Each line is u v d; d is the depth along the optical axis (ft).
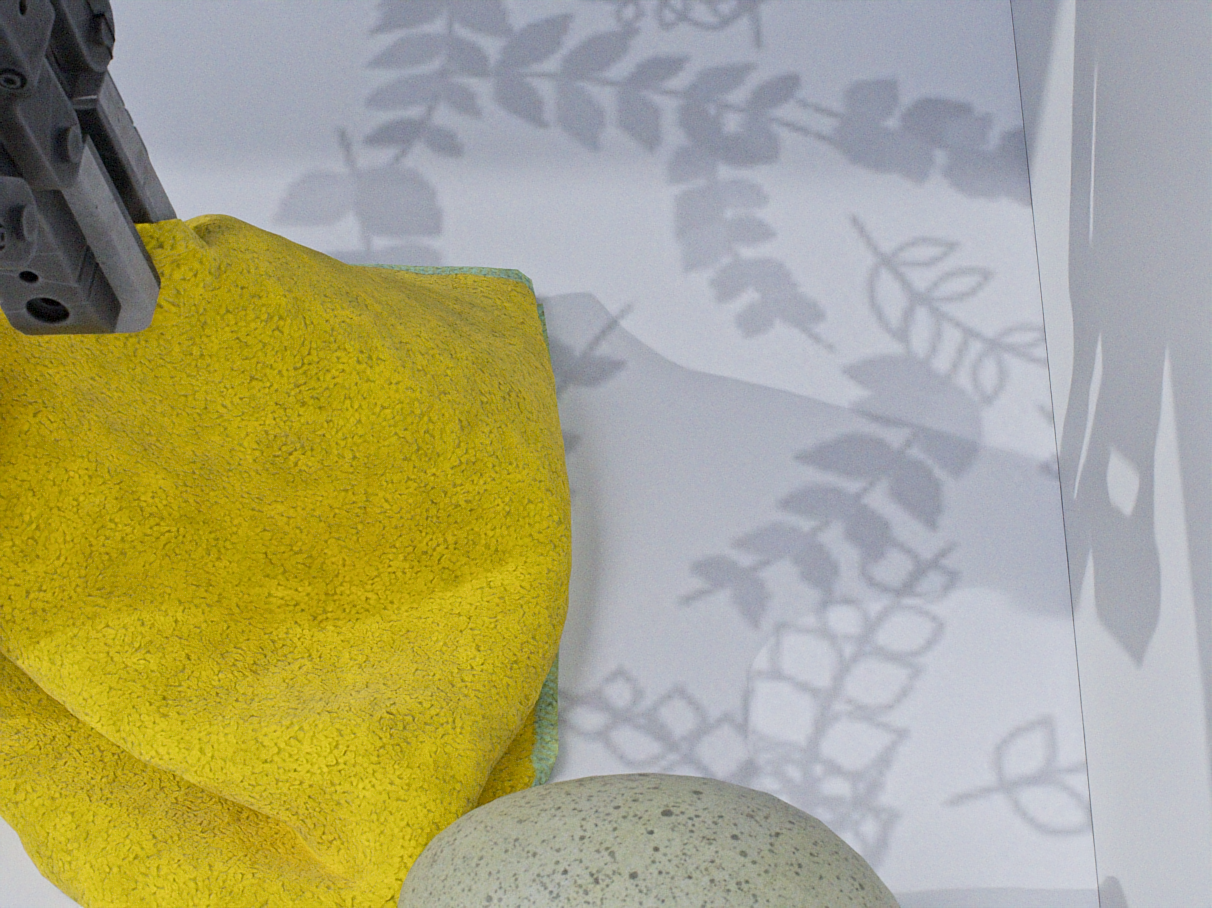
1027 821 1.823
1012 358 1.995
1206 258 1.468
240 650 1.805
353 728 1.745
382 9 2.148
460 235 2.046
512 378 1.872
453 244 2.042
